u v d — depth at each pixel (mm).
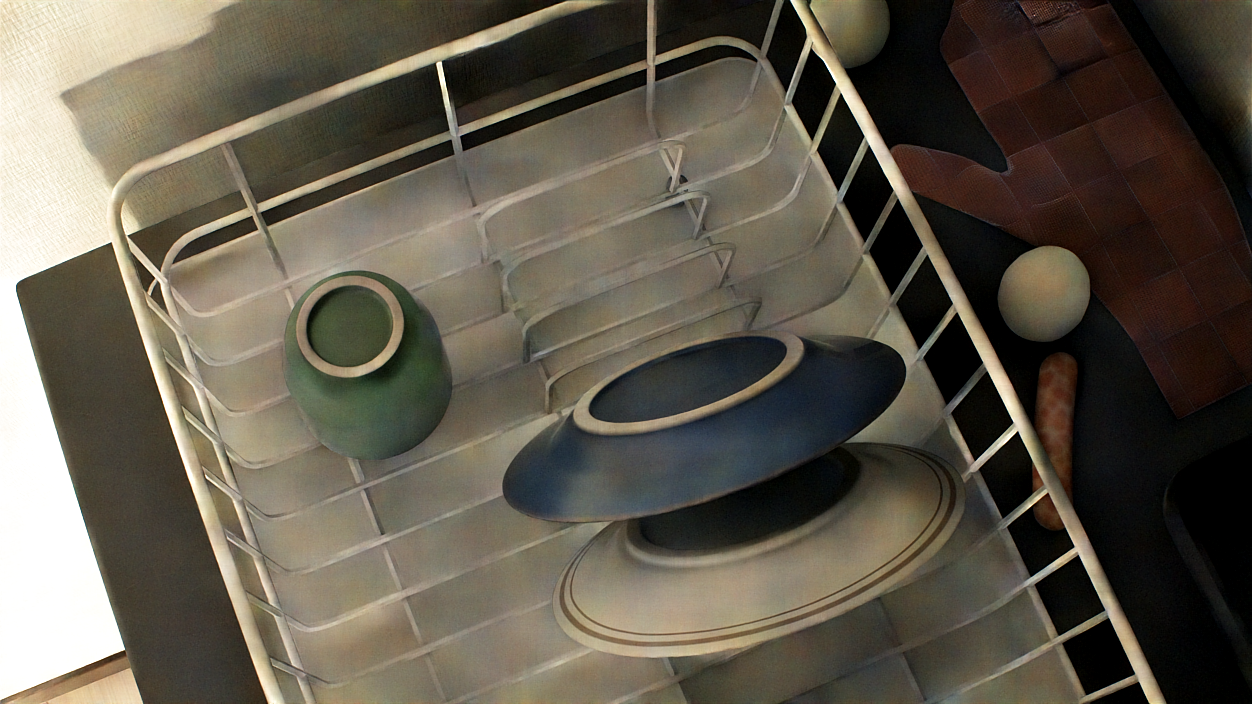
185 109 787
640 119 705
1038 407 658
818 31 574
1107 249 687
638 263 685
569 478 542
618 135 703
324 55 795
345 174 622
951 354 678
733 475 503
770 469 501
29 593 1402
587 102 712
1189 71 763
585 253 686
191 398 665
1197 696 635
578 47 895
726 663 636
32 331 681
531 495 550
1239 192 702
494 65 877
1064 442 649
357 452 625
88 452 665
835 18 677
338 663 635
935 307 684
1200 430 668
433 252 686
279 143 860
